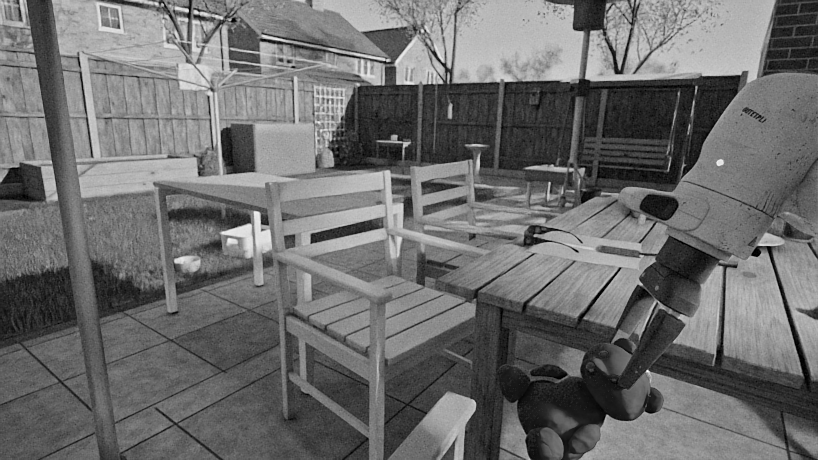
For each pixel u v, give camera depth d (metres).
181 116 7.375
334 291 2.852
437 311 1.547
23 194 5.843
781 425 1.673
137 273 3.021
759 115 0.405
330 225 1.663
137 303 2.601
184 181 2.345
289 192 1.530
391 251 1.891
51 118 0.804
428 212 5.194
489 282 1.006
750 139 0.407
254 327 2.343
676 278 0.440
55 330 2.259
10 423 1.583
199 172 7.450
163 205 2.338
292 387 1.618
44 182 5.265
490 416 1.063
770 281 1.043
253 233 2.821
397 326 1.429
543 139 8.276
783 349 0.724
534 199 6.403
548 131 8.204
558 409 0.495
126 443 1.501
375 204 1.914
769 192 0.408
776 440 1.592
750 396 0.753
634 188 0.456
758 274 1.090
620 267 1.149
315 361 2.032
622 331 0.531
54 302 2.511
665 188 7.248
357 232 4.309
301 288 1.678
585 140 7.284
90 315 0.900
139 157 6.777
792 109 0.393
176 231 4.191
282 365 1.595
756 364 0.678
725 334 0.772
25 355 2.023
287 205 1.784
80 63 6.132
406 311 1.541
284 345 1.563
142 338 2.200
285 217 1.661
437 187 7.195
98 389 0.935
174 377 1.883
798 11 3.134
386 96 10.186
